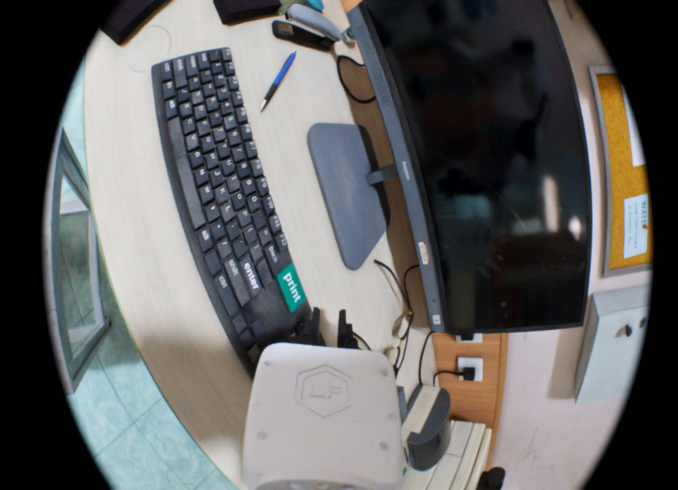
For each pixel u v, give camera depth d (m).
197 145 0.221
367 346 0.402
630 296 0.220
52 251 0.131
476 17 0.210
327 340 0.379
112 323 0.522
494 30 0.203
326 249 0.392
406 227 0.600
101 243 0.140
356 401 0.135
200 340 0.229
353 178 0.438
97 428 0.345
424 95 0.310
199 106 0.219
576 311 0.244
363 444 0.109
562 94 0.175
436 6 0.236
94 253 0.414
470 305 0.383
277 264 0.301
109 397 0.440
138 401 0.550
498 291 0.340
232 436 0.237
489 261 0.337
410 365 0.584
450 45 0.254
